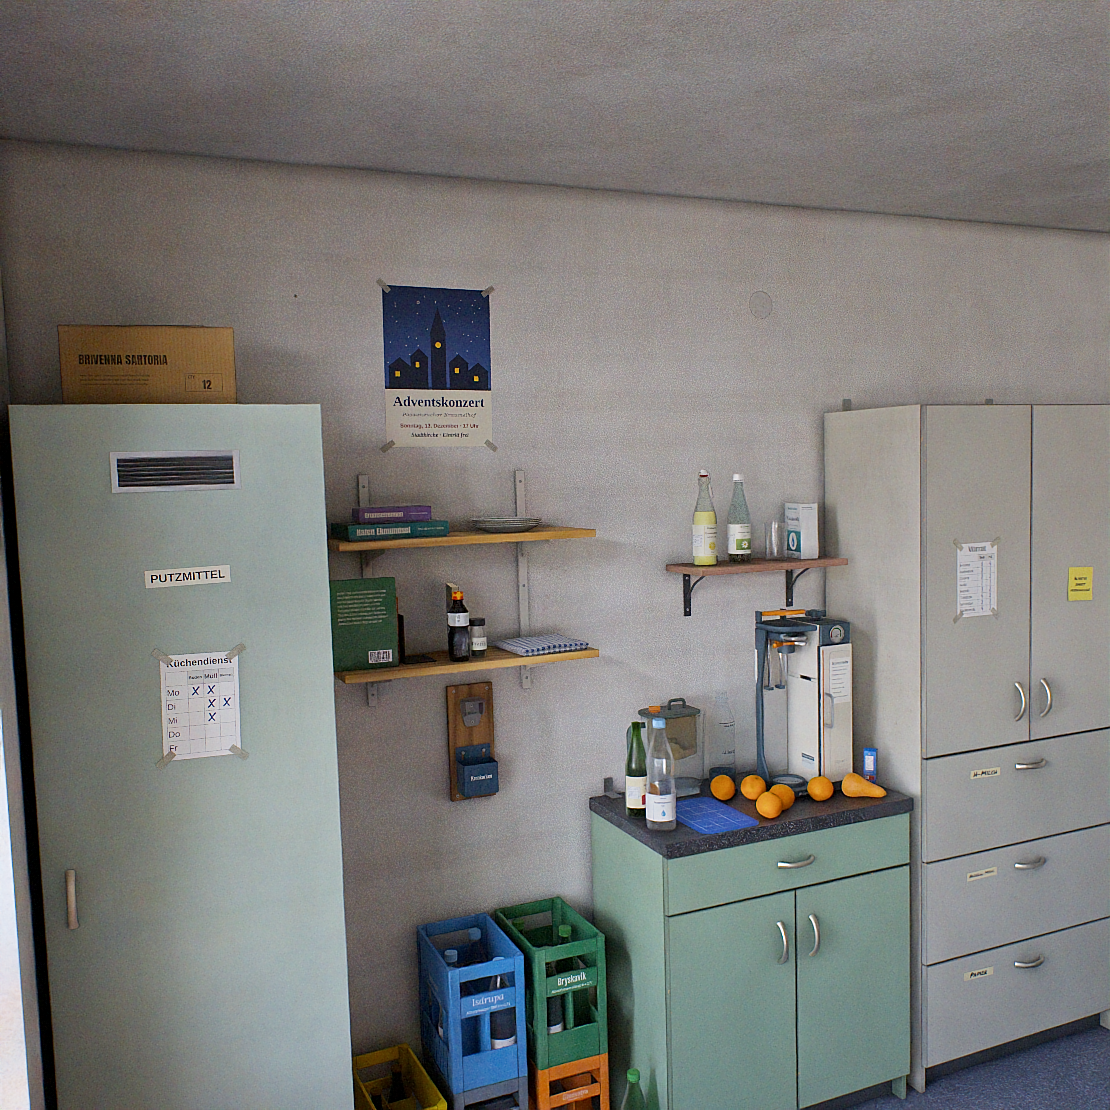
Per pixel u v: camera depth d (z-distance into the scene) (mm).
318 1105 2300
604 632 3120
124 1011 2128
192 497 2118
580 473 3057
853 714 3321
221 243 2630
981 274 3604
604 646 3123
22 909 1852
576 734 3105
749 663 3329
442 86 2179
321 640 2239
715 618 3269
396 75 2112
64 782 2058
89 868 2086
